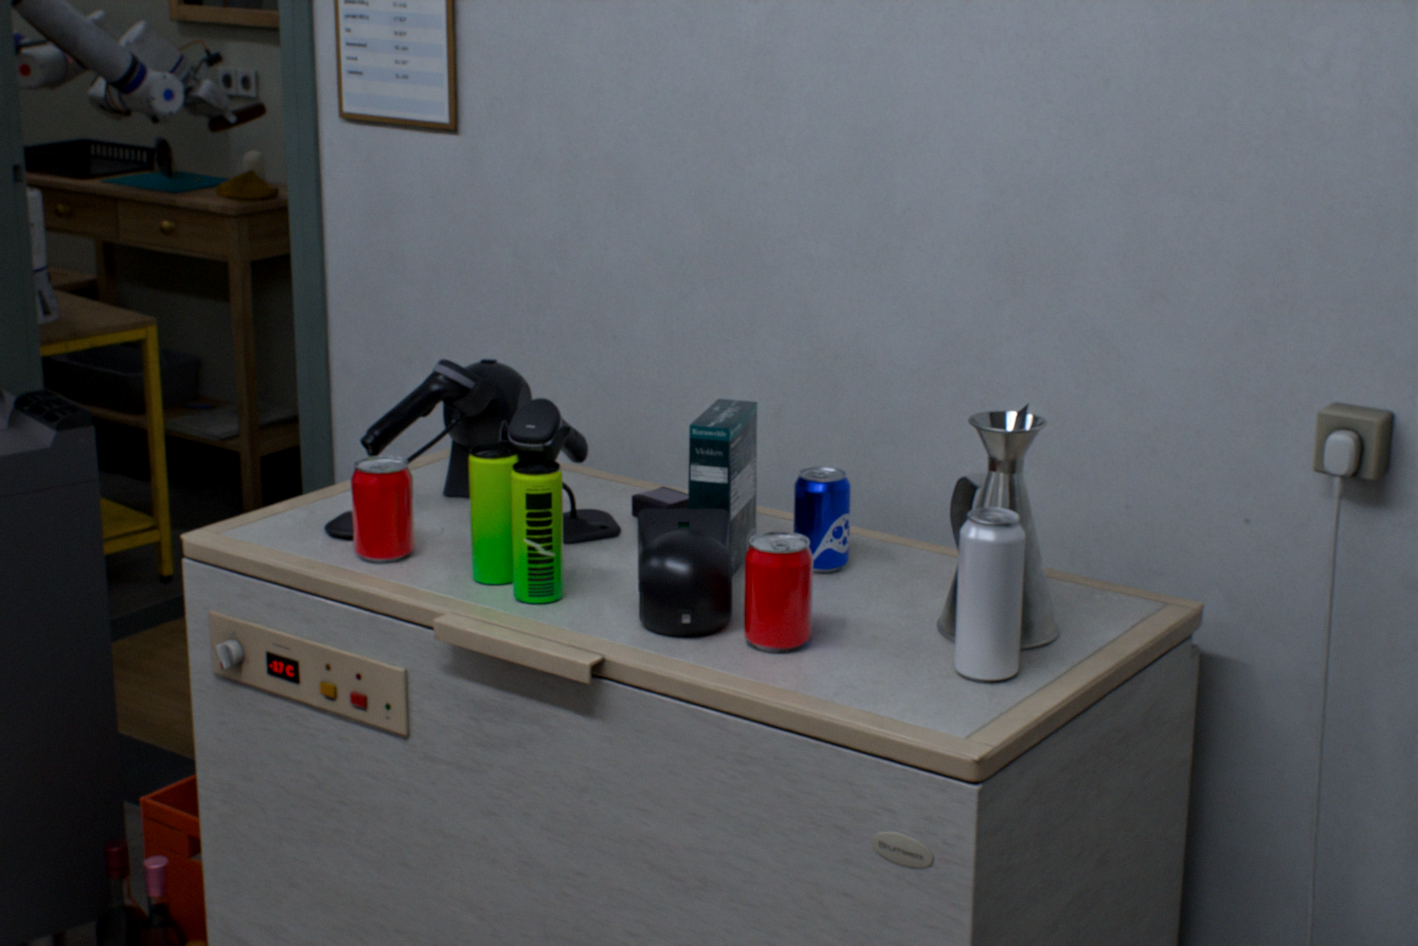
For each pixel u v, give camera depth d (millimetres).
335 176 3189
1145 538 2537
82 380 5809
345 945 2629
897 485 2727
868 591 2454
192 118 5754
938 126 2574
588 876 2354
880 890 2119
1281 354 2386
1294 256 2351
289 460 5825
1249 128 2348
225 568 2616
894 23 2577
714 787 2216
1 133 3900
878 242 2660
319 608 2514
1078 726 2190
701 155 2788
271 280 5717
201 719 2694
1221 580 2492
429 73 3016
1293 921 2538
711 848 2238
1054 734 2146
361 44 3079
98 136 5998
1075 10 2436
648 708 2245
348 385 3275
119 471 5853
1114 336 2501
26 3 4703
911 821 2077
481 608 2390
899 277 2654
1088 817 2253
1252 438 2429
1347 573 2399
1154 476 2512
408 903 2541
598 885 2348
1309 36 2286
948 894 2071
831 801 2129
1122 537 2555
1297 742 2482
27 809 3095
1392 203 2275
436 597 2423
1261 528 2447
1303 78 2300
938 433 2673
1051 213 2512
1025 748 2089
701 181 2798
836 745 2113
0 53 3869
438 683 2424
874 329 2693
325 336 3271
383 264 3173
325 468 3331
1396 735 2409
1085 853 2263
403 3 3014
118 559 5146
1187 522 2500
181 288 5938
